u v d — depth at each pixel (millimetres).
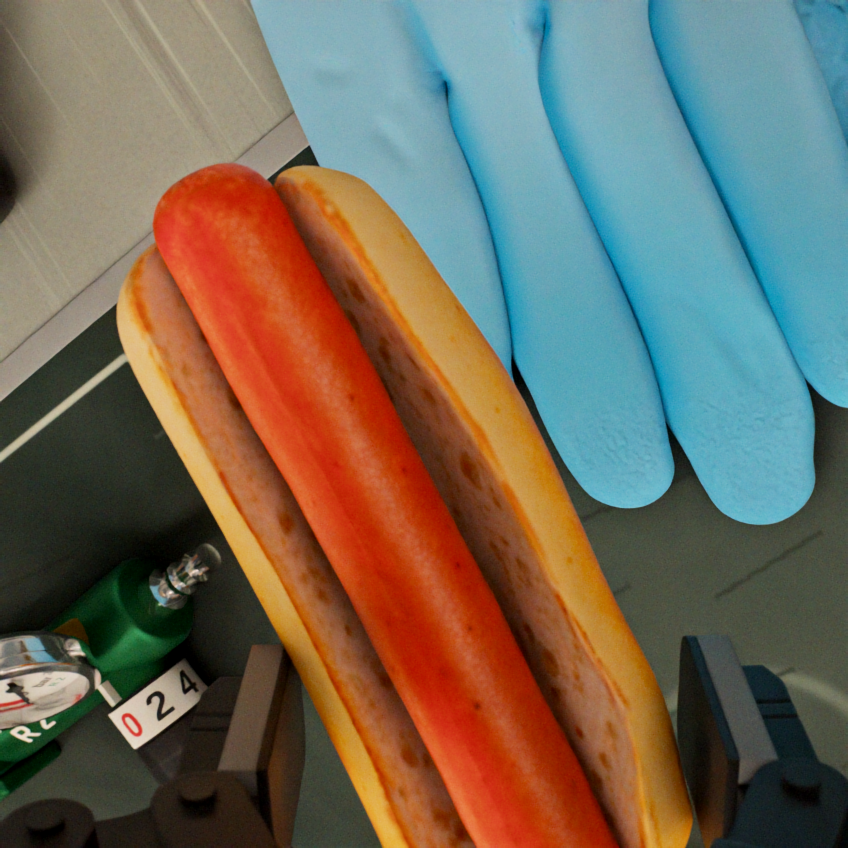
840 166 228
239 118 292
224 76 290
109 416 332
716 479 263
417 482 185
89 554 349
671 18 227
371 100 265
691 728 194
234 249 175
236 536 189
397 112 264
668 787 184
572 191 256
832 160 227
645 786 182
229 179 177
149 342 183
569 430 271
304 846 348
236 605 333
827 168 227
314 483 181
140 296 183
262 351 177
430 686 182
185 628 328
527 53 245
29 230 326
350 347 183
